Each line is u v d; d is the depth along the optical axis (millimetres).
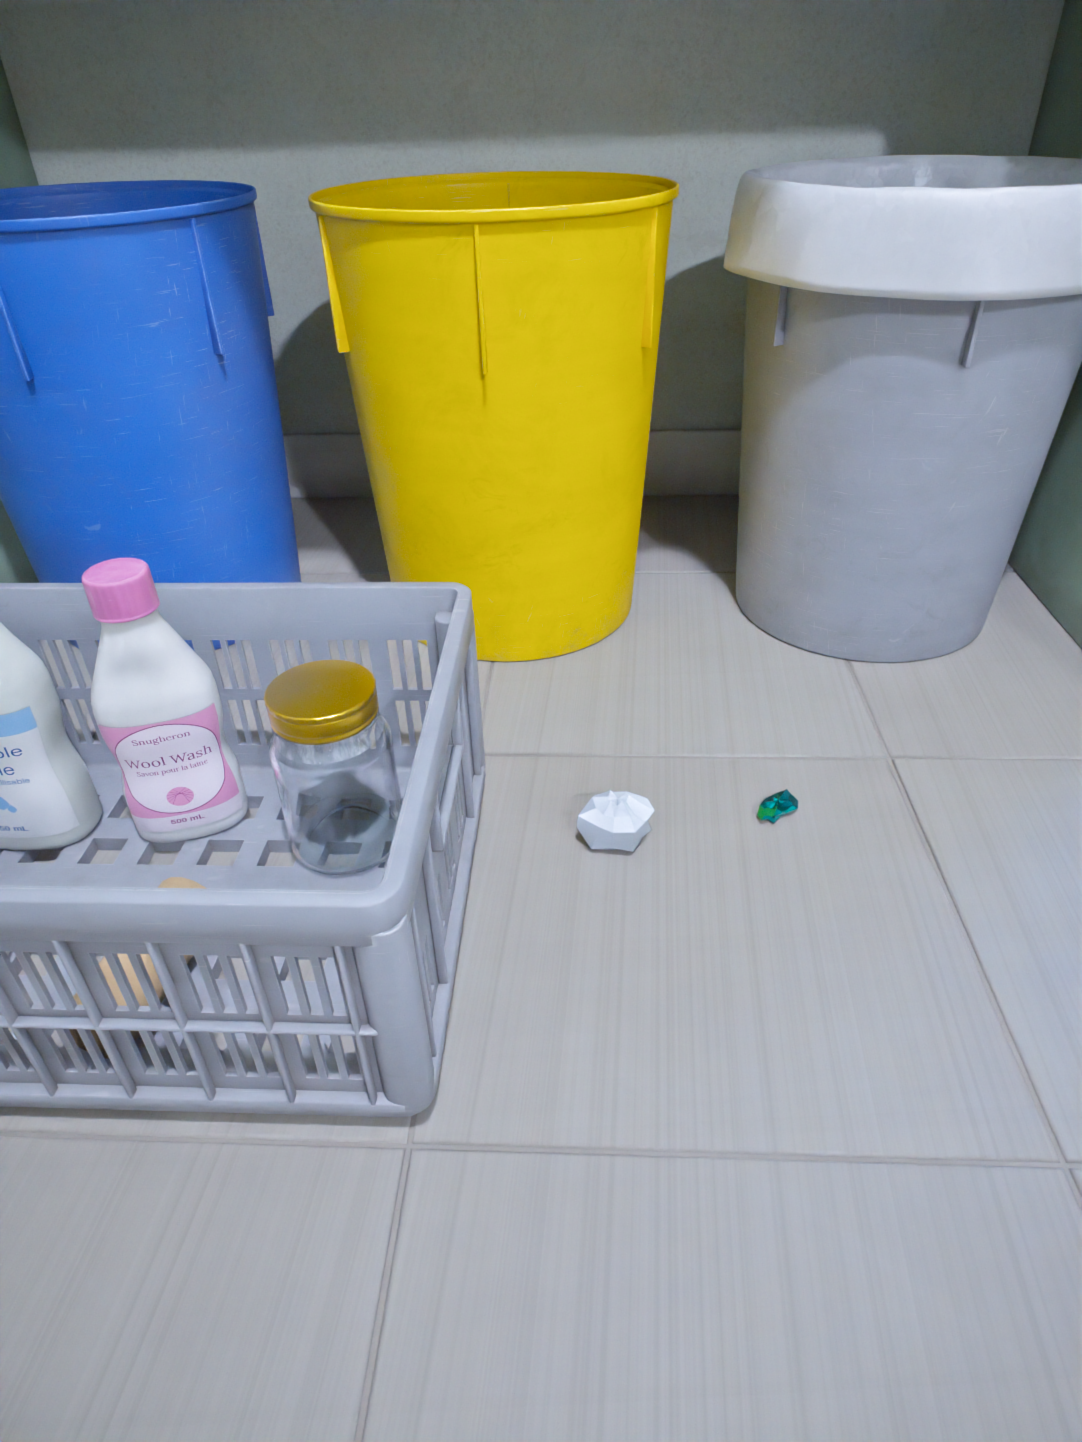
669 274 1048
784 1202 446
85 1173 466
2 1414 382
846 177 841
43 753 609
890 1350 393
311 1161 469
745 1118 482
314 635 647
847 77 935
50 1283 424
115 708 581
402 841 415
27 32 944
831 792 698
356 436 1162
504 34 928
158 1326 408
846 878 623
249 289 783
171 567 826
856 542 778
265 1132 482
